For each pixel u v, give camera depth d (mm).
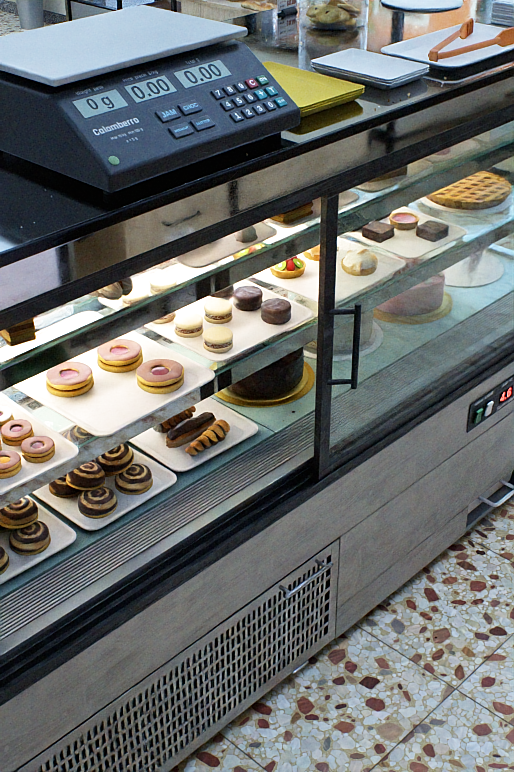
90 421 1879
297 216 2093
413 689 2353
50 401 1935
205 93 1609
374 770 2170
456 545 2765
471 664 2414
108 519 1972
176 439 2161
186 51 1663
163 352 2071
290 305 2184
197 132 1558
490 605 2576
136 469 2053
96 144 1461
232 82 1649
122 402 1931
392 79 1894
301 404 2315
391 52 2074
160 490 2031
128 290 1812
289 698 2333
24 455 1778
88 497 1982
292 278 2358
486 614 2550
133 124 1510
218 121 1590
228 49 1685
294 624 2246
